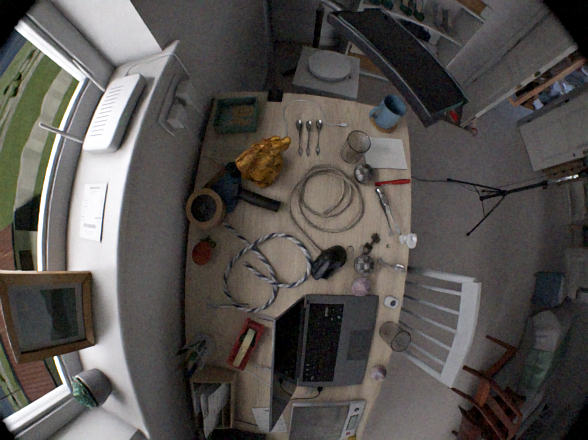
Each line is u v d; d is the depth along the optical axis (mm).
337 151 602
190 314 583
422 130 1366
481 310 1315
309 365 562
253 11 723
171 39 301
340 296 572
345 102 609
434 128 1368
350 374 563
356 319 569
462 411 1149
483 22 399
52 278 188
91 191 280
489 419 632
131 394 269
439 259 1331
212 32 458
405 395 1289
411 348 1306
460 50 742
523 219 1348
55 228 247
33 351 116
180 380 541
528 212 1352
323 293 587
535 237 1343
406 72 138
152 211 422
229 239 592
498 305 1316
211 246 574
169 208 498
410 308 1318
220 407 485
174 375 507
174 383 498
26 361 90
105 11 117
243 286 587
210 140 602
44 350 142
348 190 598
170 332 515
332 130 604
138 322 370
